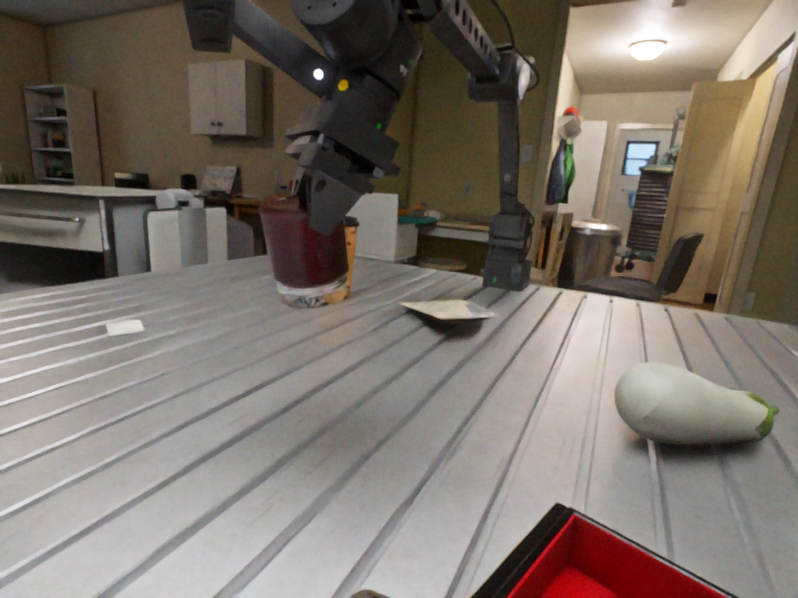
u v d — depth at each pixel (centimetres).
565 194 590.5
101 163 528.8
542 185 304.7
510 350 65.1
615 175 908.4
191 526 29.1
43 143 544.0
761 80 388.6
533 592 23.6
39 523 28.3
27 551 26.2
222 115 398.5
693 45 451.5
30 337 58.2
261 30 30.6
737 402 40.9
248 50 398.3
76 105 493.9
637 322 85.1
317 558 27.1
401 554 27.8
